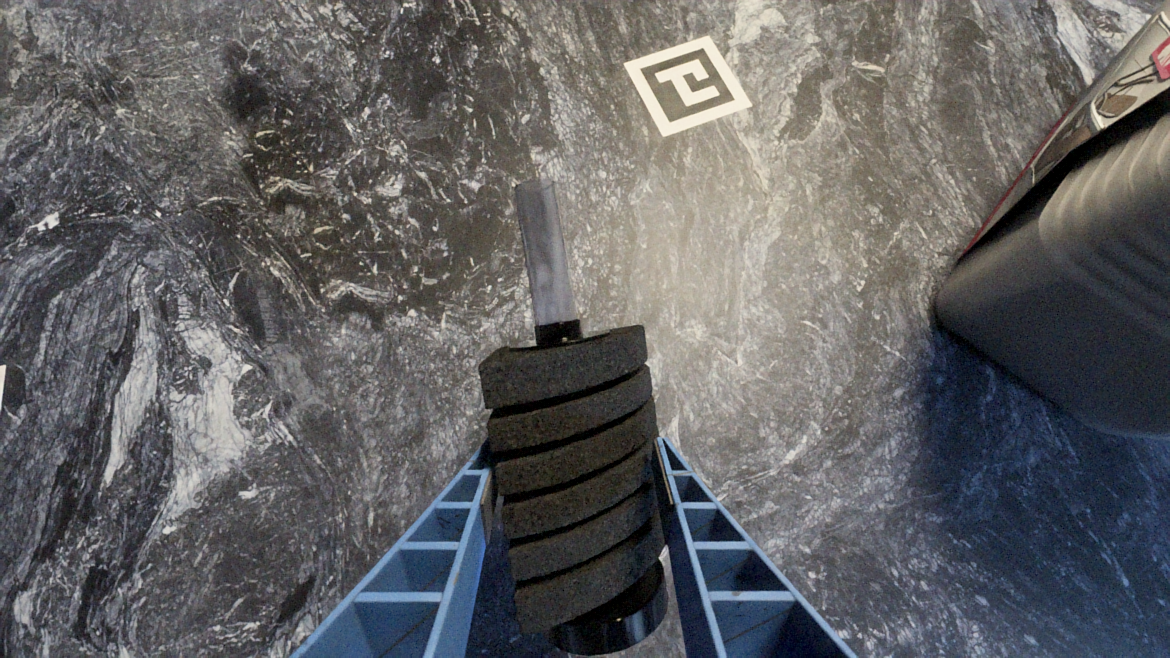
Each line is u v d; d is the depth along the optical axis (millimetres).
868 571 294
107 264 360
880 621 286
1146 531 300
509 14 432
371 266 358
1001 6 431
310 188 379
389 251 362
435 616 99
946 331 340
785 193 374
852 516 304
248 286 354
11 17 435
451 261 359
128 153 390
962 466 312
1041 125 392
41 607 291
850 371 332
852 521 303
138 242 365
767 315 344
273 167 385
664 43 420
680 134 392
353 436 321
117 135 395
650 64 413
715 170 381
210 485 312
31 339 343
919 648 282
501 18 431
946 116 395
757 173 380
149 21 432
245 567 297
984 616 286
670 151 387
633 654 282
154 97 407
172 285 355
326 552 299
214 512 307
